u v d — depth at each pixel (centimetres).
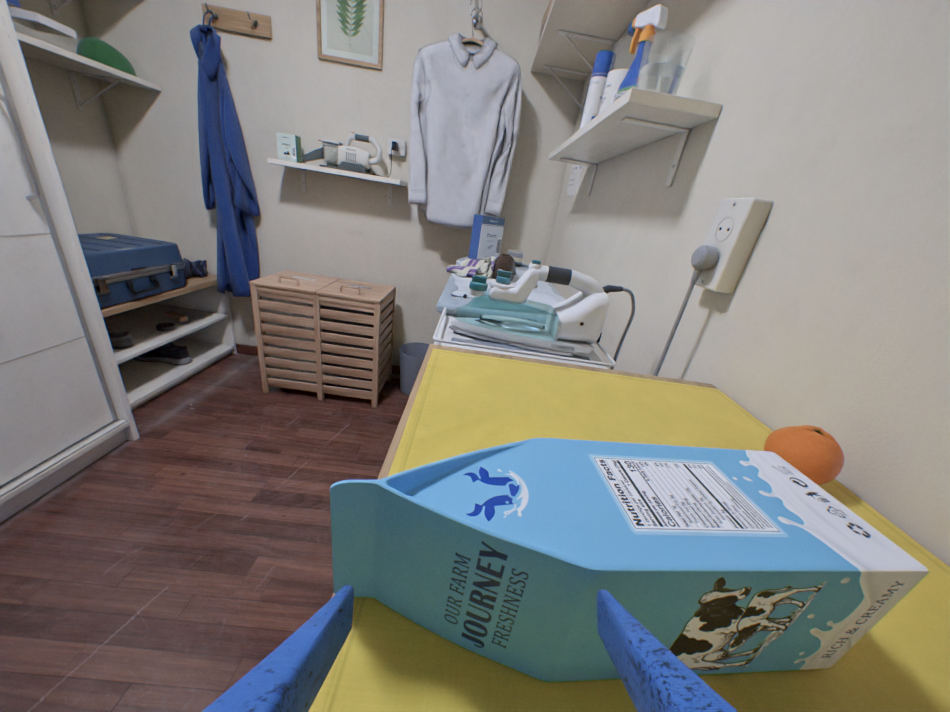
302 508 125.4
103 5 155.2
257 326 171.7
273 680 7.9
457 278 110.0
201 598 94.8
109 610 89.3
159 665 81.1
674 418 41.4
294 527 118.2
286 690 7.9
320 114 171.1
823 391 37.8
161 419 156.6
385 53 161.1
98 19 157.2
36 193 100.5
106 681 77.4
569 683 16.1
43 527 105.7
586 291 64.7
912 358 30.7
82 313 120.0
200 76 152.2
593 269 116.0
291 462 144.8
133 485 123.6
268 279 170.1
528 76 164.0
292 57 162.1
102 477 124.7
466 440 31.5
